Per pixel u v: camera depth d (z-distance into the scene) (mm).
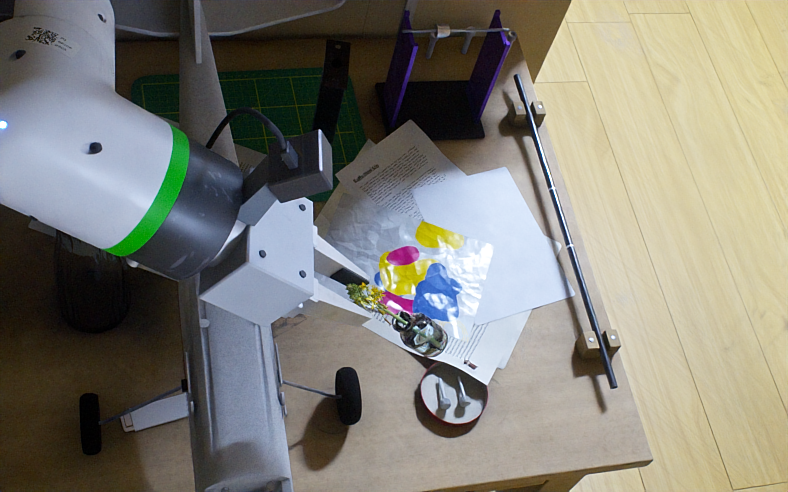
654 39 2756
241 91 1376
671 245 2398
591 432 1213
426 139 1388
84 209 682
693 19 2828
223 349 941
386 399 1185
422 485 1139
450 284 1280
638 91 2641
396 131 1382
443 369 1218
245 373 933
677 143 2572
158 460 1097
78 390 1120
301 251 800
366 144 1356
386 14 1457
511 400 1215
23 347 1134
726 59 2769
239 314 799
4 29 699
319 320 1222
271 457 900
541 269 1320
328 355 1200
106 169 675
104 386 1128
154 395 1134
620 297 2293
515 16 1515
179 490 1084
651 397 2174
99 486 1070
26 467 1066
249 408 917
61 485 1063
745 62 2777
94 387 1125
